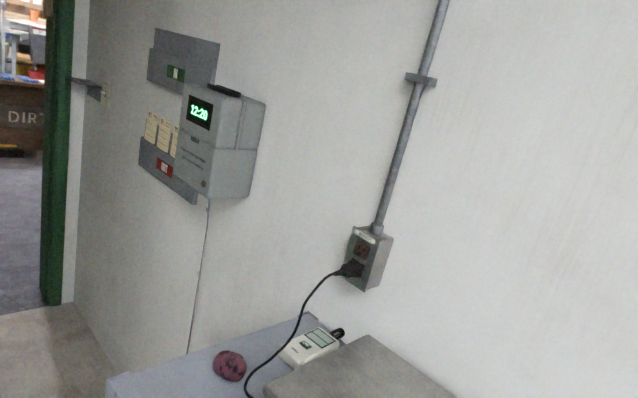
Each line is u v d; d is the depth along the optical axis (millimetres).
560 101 619
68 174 2113
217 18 1212
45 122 2102
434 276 784
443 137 752
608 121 580
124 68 1684
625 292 580
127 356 1874
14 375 1838
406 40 790
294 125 1019
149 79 1502
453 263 755
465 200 732
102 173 1933
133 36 1606
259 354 844
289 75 1019
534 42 638
